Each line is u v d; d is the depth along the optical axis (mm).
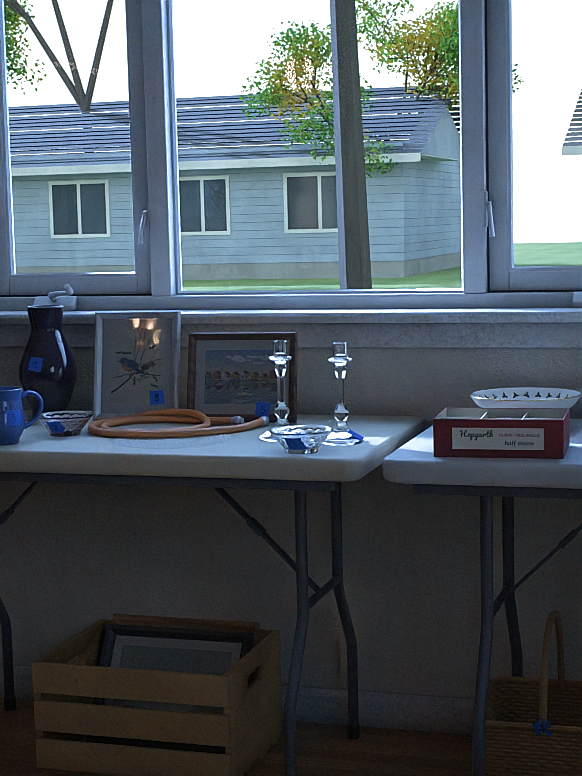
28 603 3738
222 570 3571
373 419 3317
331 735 3449
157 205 3602
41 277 3748
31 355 3443
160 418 3346
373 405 3412
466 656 3417
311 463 2808
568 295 3337
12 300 3746
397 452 2849
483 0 3328
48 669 3213
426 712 3449
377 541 3448
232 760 3124
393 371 3389
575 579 3322
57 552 3697
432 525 3405
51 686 3216
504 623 3382
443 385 3359
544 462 2694
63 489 3671
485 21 3345
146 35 3559
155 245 3616
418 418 3315
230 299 3575
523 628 3370
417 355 3368
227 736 3107
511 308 3366
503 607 3378
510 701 3204
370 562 3459
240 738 3172
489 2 3341
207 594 3590
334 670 3517
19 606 3746
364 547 3459
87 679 3188
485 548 2893
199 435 3115
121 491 3625
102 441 3088
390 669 3475
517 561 3356
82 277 3714
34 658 3751
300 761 3288
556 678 3361
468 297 3404
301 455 2842
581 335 3242
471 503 3372
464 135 3364
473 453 2766
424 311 3337
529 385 3301
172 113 3597
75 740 3403
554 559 3331
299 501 2994
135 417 3339
